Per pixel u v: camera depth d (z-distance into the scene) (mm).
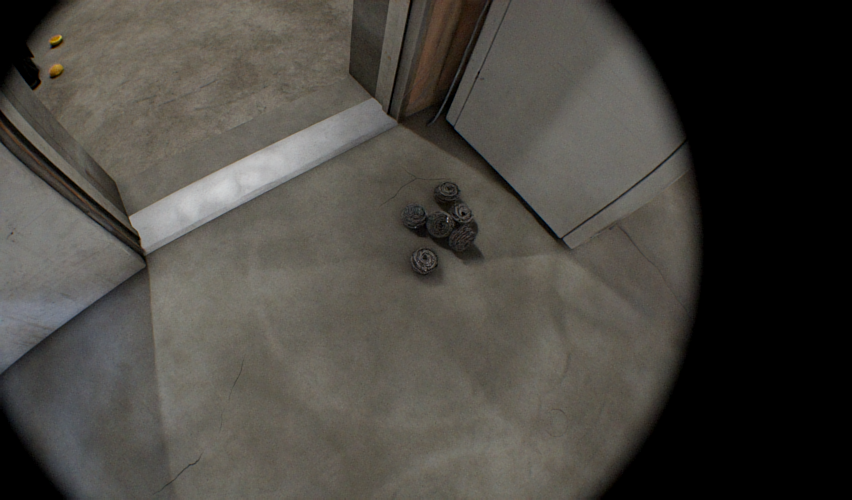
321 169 1084
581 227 863
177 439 755
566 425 771
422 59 976
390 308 898
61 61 1351
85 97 1234
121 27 1440
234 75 1270
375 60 1087
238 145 1122
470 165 1100
